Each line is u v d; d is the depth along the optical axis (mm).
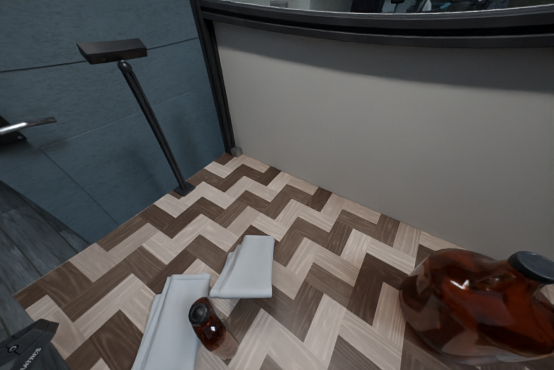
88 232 992
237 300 591
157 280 633
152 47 941
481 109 492
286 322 557
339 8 1121
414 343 539
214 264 661
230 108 914
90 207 958
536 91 448
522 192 548
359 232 740
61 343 552
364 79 568
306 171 882
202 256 680
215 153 1491
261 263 548
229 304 585
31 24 692
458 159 566
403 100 550
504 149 515
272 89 740
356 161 723
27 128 744
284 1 965
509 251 646
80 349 542
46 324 270
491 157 533
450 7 2614
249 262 555
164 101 1056
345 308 580
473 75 469
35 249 1520
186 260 672
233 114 925
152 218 785
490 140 516
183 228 753
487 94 476
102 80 842
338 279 630
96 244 719
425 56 486
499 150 519
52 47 729
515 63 439
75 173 870
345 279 630
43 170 804
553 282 351
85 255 695
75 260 686
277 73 694
